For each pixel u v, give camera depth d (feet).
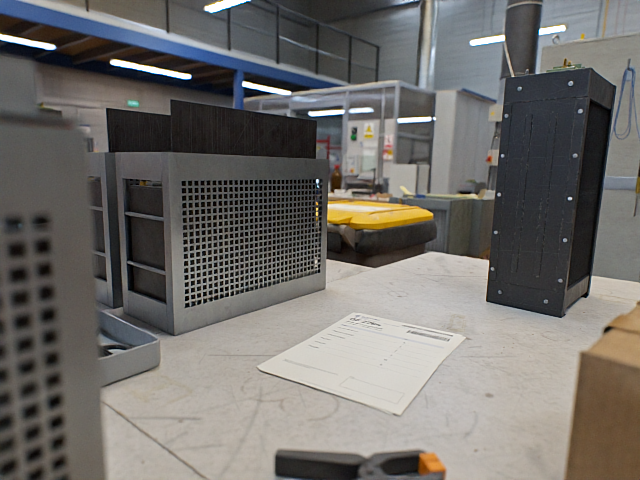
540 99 2.802
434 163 22.634
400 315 2.839
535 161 2.864
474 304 3.109
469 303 3.130
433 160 22.650
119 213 2.644
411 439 1.544
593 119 2.905
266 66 26.517
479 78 31.477
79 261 0.787
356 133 21.188
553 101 2.758
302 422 1.630
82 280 0.796
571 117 2.701
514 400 1.823
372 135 20.658
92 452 0.850
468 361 2.182
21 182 0.697
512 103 2.921
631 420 1.048
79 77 26.312
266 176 2.786
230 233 2.619
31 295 0.727
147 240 2.538
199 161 2.394
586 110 2.647
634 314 1.403
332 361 2.128
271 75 26.908
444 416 1.692
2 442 1.036
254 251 2.786
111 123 2.766
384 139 20.279
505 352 2.301
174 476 1.337
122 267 2.698
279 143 2.933
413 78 34.645
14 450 0.732
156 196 2.424
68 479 0.820
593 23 26.911
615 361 1.059
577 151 2.695
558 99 2.738
